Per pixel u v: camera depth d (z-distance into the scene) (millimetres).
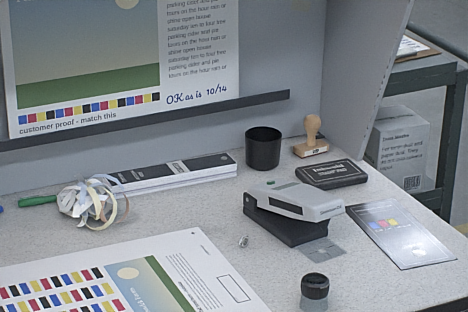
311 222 1856
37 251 1786
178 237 1833
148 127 2020
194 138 2075
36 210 1902
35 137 1894
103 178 1963
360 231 1866
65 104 1905
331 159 2097
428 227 1883
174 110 1996
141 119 1973
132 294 1683
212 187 1989
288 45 2085
